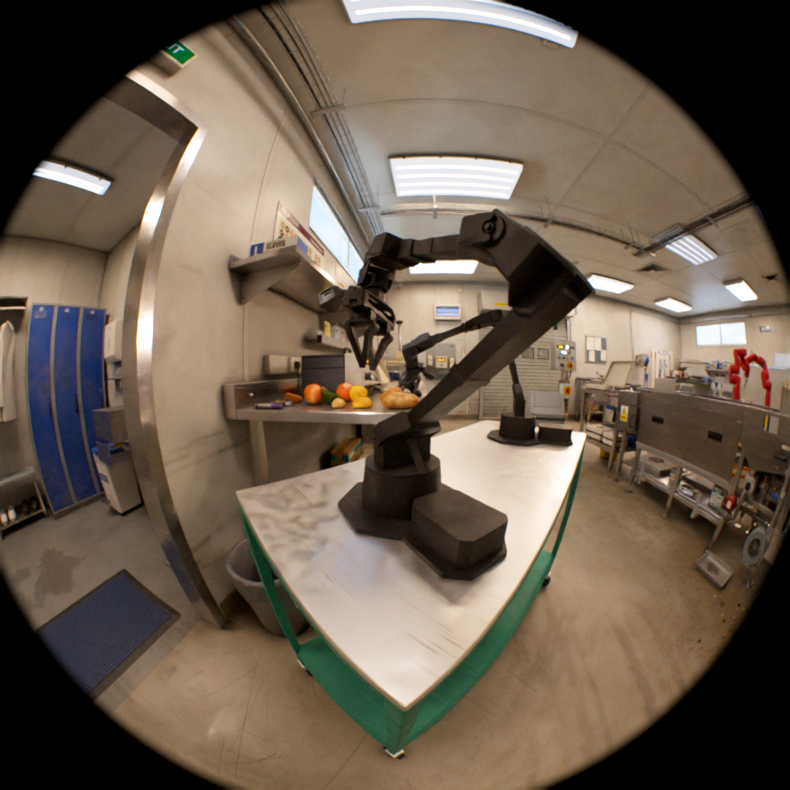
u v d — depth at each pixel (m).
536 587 0.690
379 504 0.354
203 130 0.387
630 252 2.128
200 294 0.702
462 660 0.141
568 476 0.454
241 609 0.761
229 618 0.681
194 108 0.270
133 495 1.291
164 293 0.545
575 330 4.522
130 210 0.944
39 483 0.641
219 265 0.767
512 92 0.591
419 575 0.241
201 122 0.350
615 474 1.890
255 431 0.904
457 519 0.269
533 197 1.800
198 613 0.630
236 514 0.906
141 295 0.458
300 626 0.699
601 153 0.812
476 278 4.557
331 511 0.384
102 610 0.348
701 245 0.919
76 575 0.401
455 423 4.832
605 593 0.671
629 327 4.210
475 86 0.627
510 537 0.292
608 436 1.988
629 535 0.997
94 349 1.217
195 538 0.656
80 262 0.957
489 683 0.443
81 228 0.682
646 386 4.291
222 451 0.864
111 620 0.338
